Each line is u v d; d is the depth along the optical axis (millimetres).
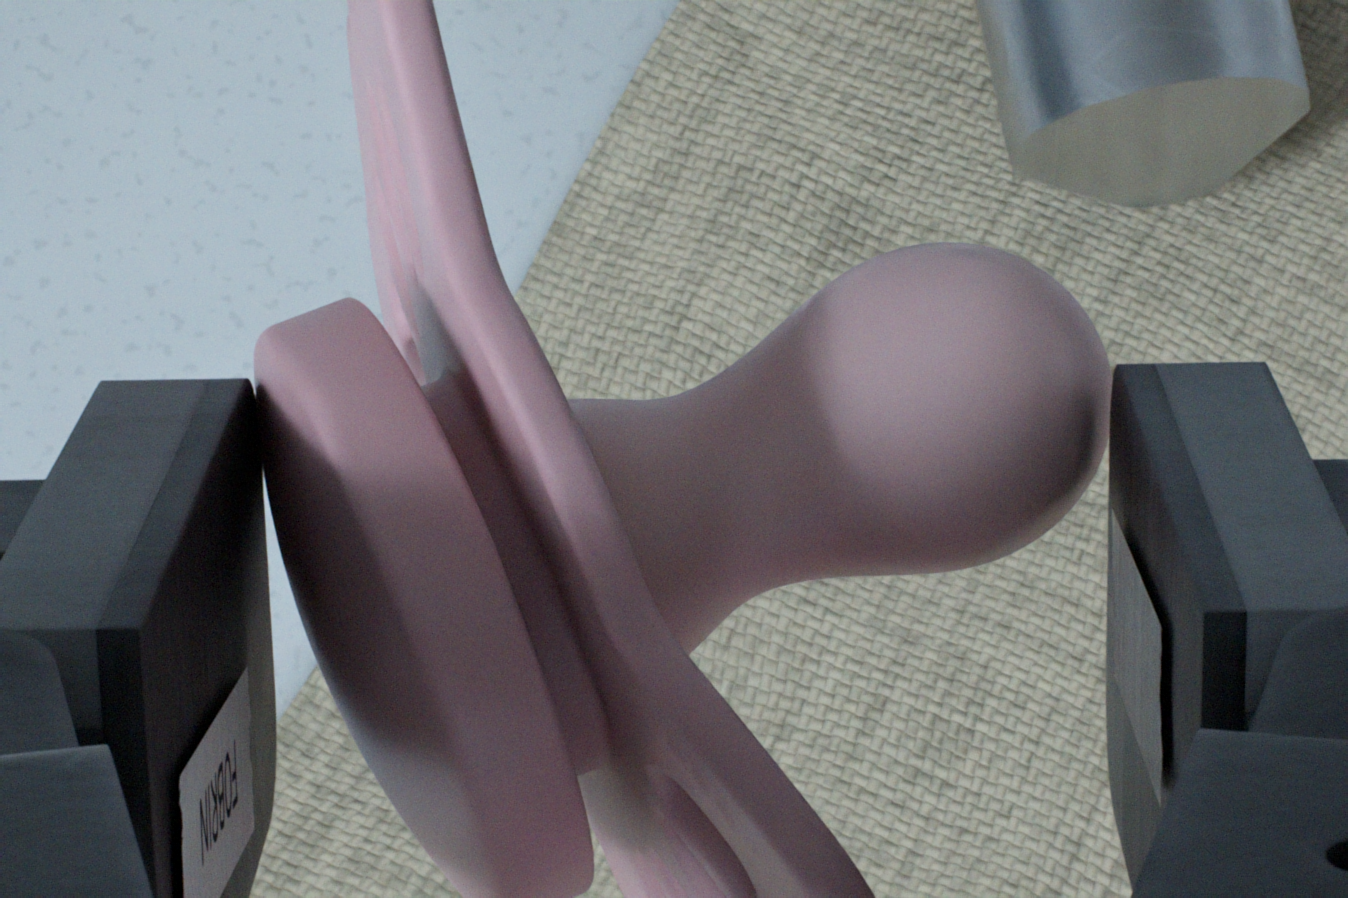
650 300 343
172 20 358
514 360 164
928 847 321
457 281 168
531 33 356
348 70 355
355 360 170
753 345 340
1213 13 321
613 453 176
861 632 329
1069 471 180
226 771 165
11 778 115
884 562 181
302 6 358
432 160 167
